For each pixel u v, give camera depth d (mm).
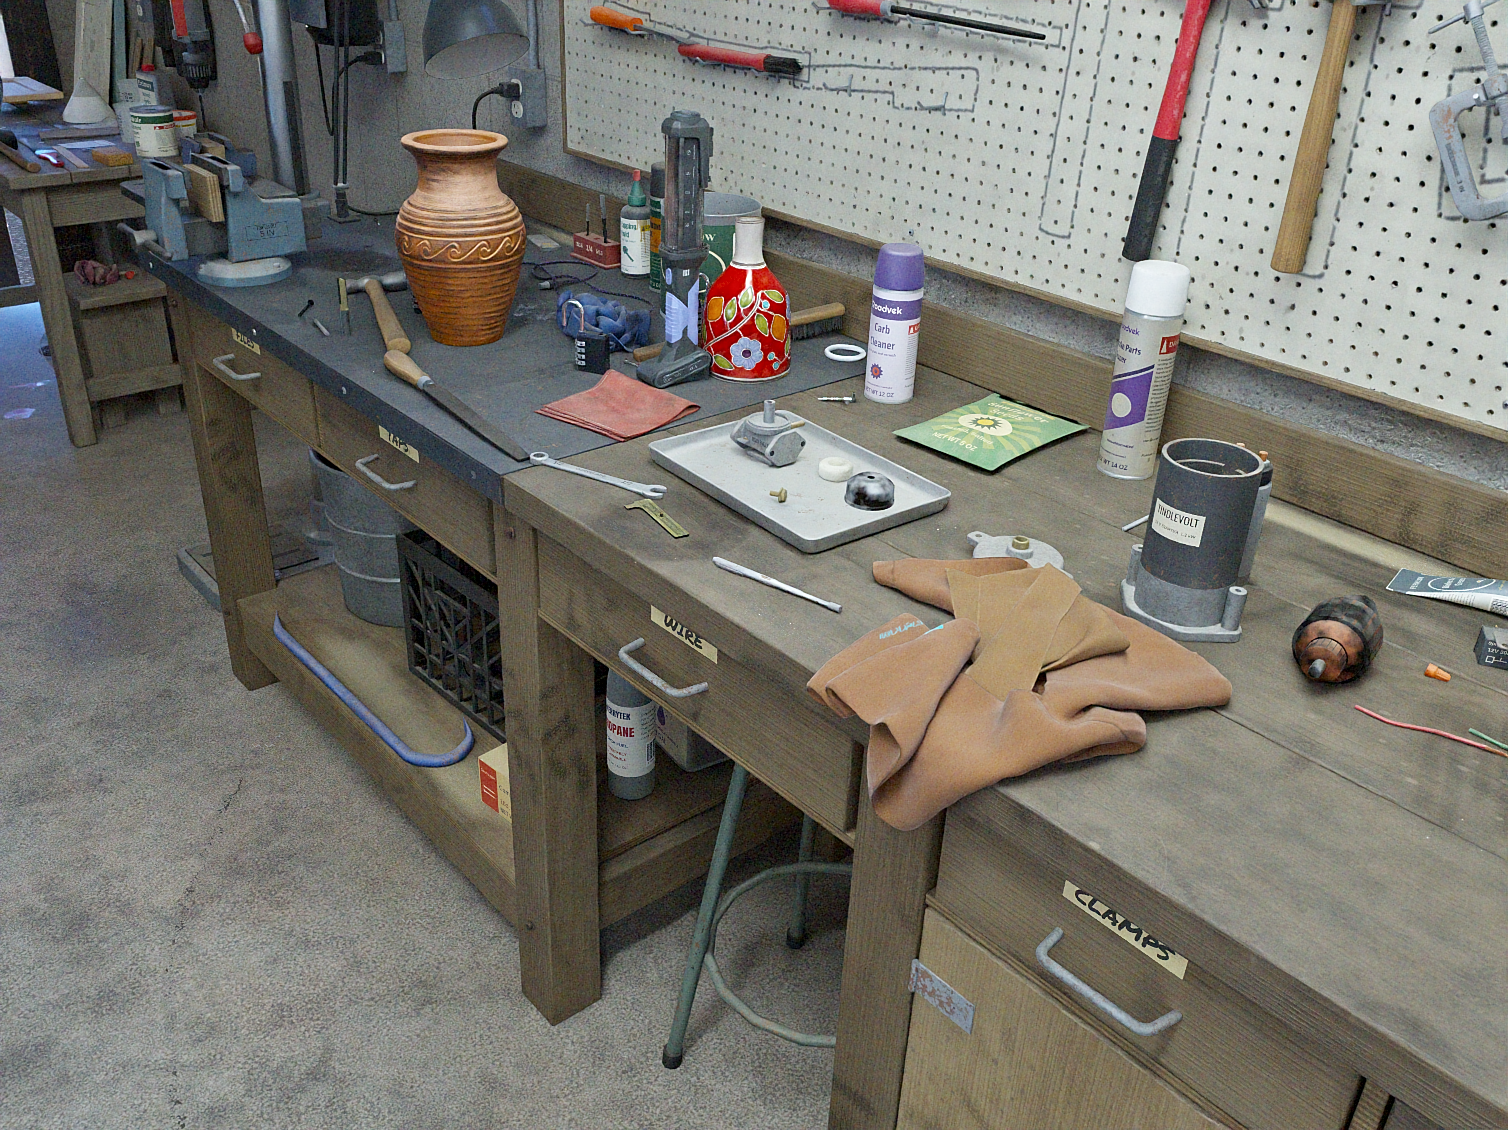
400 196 3043
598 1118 1798
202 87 2595
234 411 2423
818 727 1225
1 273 4831
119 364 3790
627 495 1459
